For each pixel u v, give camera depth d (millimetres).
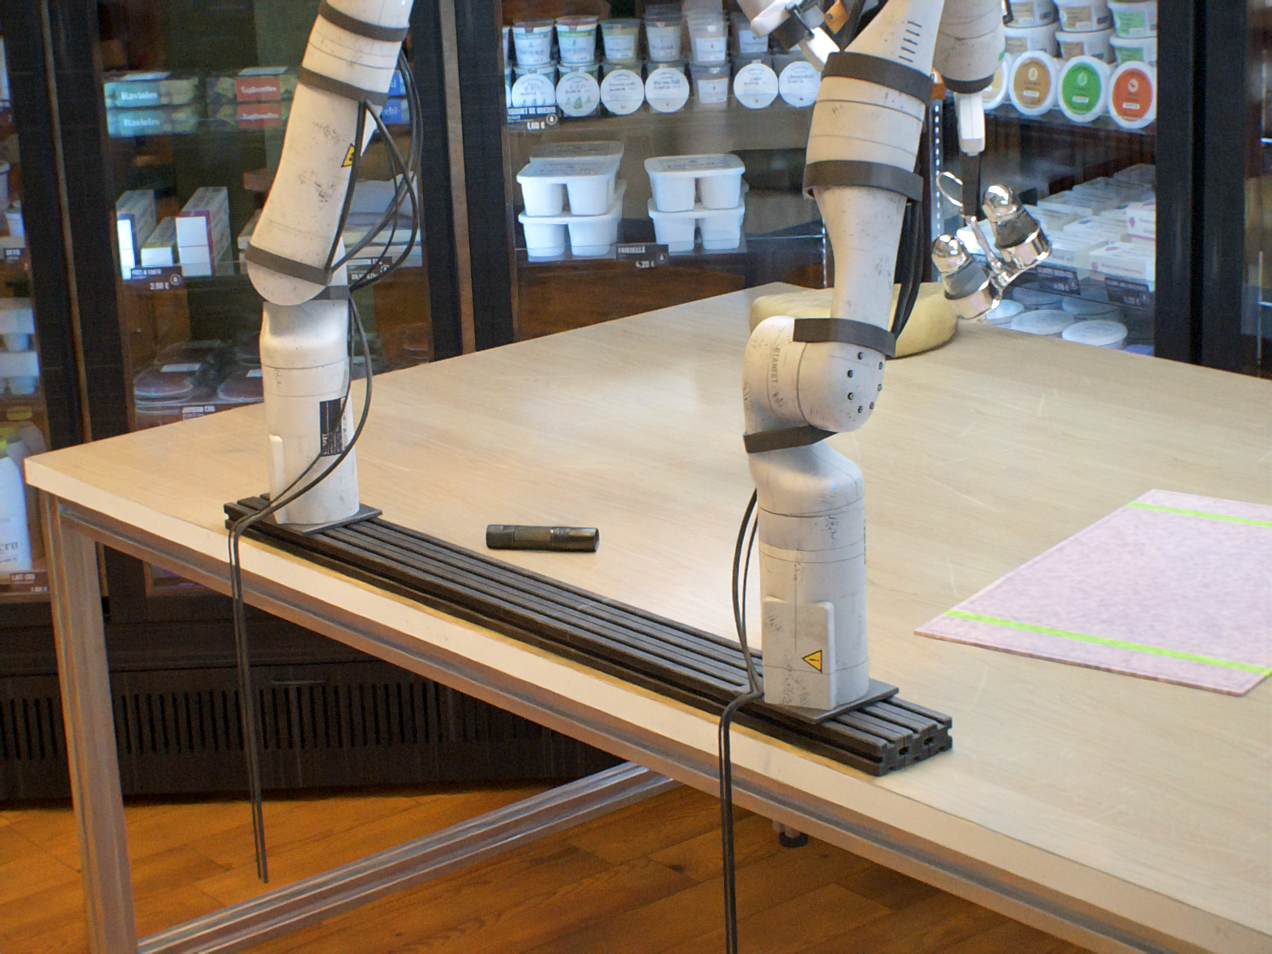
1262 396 3413
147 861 4411
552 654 2632
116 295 4356
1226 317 3774
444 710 4563
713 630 2677
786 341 2300
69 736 3488
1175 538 2874
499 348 3834
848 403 2284
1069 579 2763
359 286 2944
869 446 3276
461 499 3140
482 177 4298
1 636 4525
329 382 2918
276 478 2943
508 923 4134
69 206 4310
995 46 2724
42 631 4523
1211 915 2033
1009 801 2247
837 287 2284
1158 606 2673
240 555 3030
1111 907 2111
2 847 4489
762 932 4067
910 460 3211
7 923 4210
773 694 2380
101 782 3501
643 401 3523
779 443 2318
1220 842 2151
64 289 4371
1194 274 3856
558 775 4596
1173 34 3741
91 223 4317
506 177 4304
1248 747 2333
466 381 3663
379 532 2930
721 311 3992
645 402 3518
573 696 2600
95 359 4380
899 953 3980
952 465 3184
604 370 3687
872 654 2593
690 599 2769
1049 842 2166
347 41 2787
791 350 2292
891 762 2312
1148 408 3383
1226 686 2460
